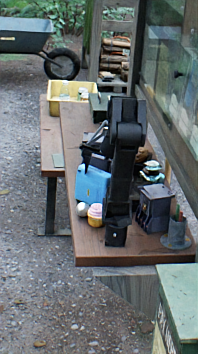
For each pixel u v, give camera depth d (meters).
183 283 1.239
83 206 1.756
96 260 1.582
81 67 6.632
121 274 1.570
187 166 1.908
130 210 1.643
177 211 1.685
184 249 1.658
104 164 1.919
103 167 1.923
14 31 5.542
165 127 2.234
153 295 1.604
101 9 5.669
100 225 1.723
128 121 1.527
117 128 1.491
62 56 5.979
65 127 2.446
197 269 1.294
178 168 1.946
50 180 3.230
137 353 2.497
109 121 1.786
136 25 2.735
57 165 3.144
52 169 3.104
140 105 1.520
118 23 6.620
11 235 3.277
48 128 3.644
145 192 1.724
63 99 3.891
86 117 2.584
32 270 2.989
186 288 1.223
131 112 1.531
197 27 1.876
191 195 1.780
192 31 1.906
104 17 8.164
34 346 2.467
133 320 2.703
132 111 1.532
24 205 3.613
